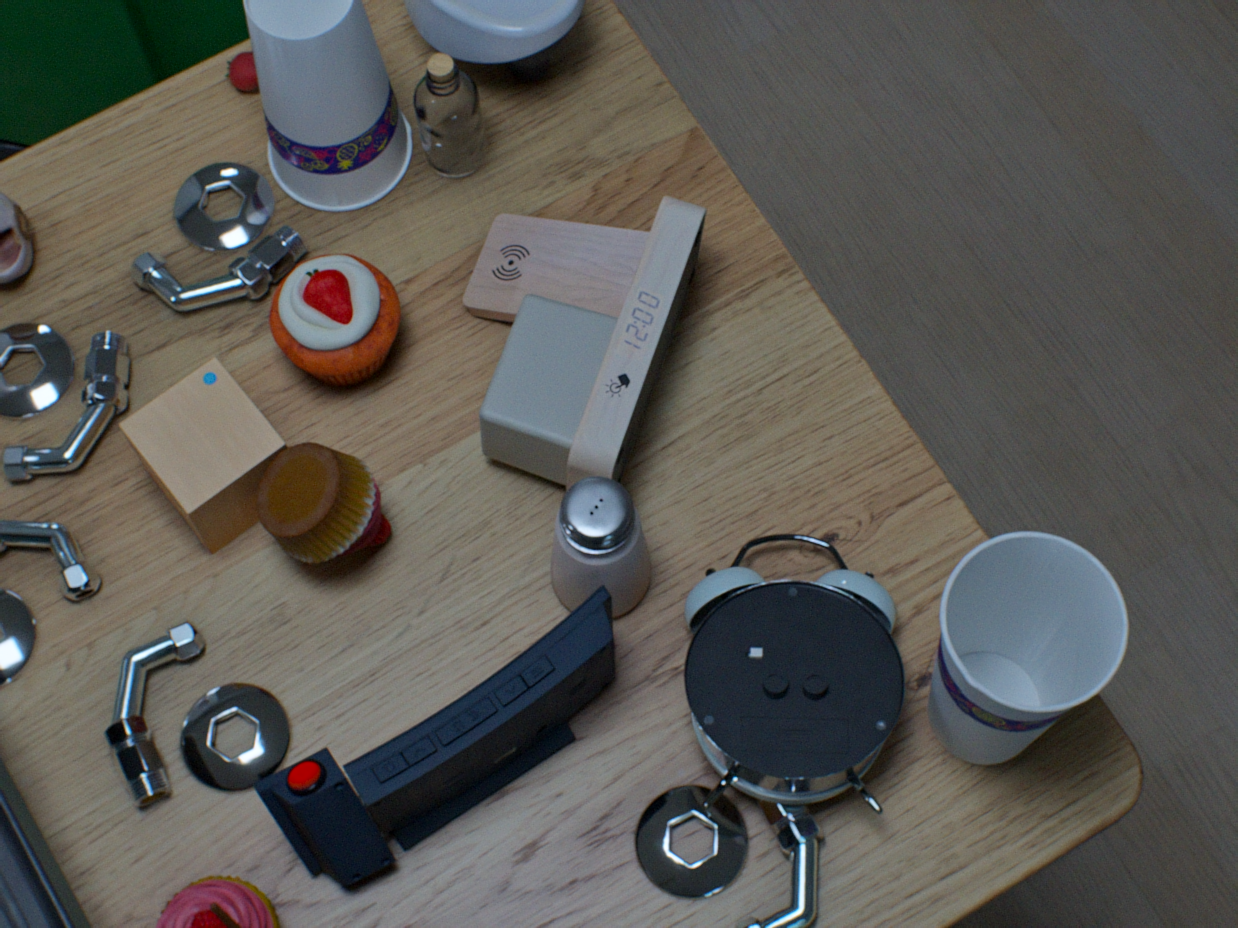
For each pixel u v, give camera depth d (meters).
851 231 2.077
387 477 1.209
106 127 1.299
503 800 1.137
